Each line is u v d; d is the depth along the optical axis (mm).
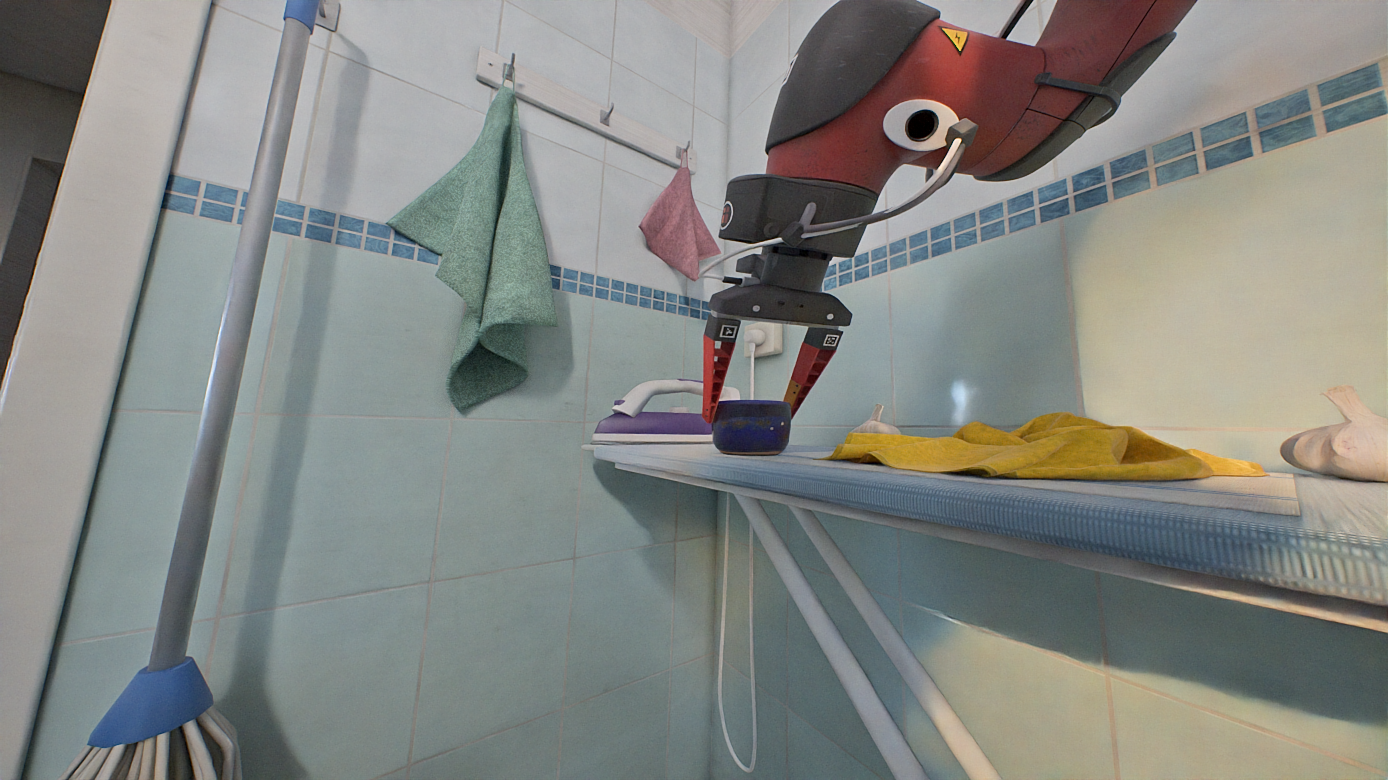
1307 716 301
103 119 445
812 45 239
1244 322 344
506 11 723
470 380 625
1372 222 302
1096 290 422
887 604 560
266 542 491
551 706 653
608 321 776
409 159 616
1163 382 378
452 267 530
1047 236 461
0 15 1236
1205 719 338
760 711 719
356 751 518
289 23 478
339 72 578
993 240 505
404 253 600
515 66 708
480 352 641
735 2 1047
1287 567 108
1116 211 417
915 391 562
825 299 325
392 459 568
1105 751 381
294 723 490
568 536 694
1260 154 347
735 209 277
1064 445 234
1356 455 232
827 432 671
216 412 415
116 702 365
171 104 475
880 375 607
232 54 517
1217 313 357
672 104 918
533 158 724
